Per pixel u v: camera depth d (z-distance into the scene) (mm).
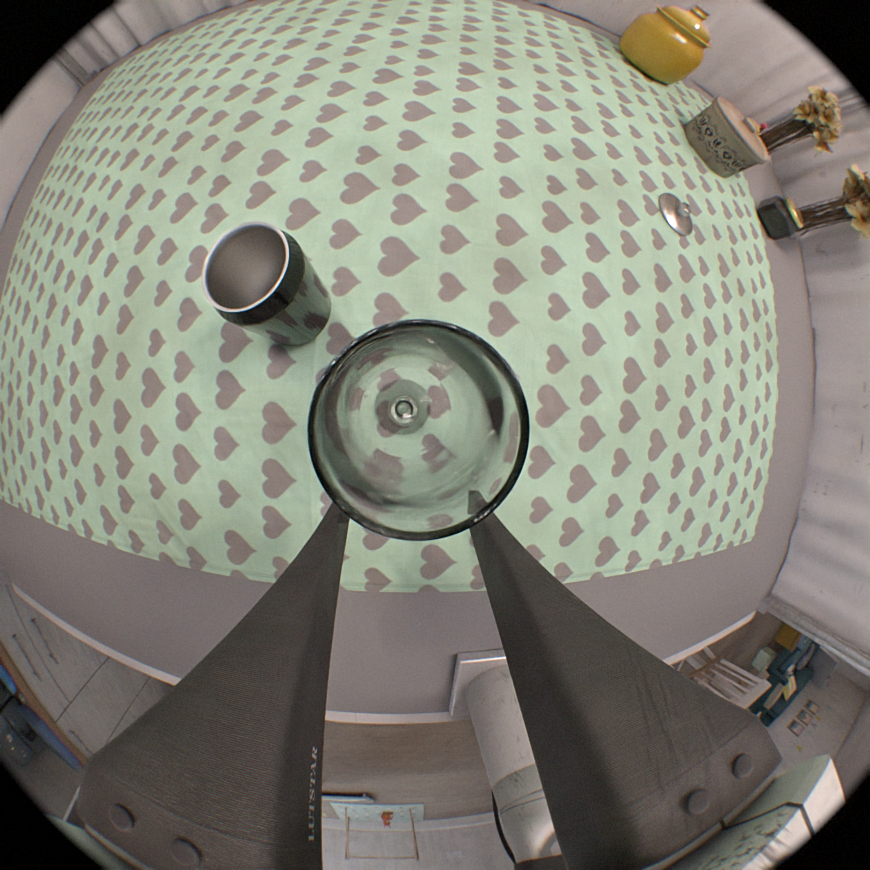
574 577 337
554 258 284
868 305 195
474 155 257
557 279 288
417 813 1527
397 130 242
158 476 258
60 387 217
